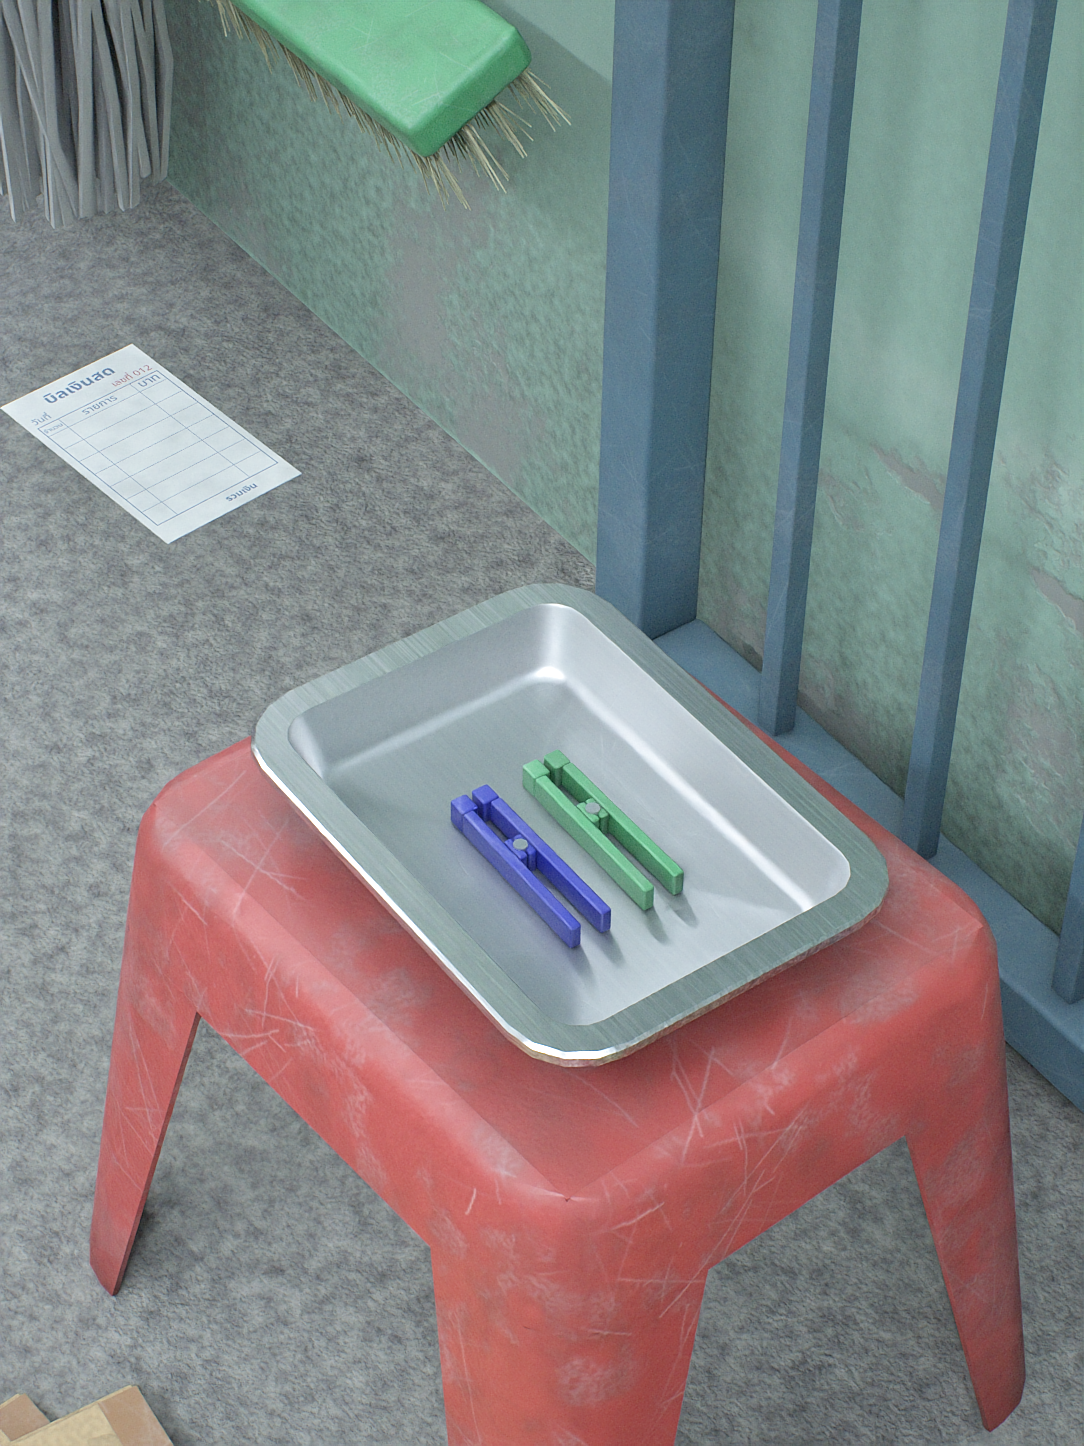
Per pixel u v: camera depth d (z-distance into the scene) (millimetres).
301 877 1071
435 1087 1006
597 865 1071
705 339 1340
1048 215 1174
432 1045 1018
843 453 1350
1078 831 1318
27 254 1760
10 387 1673
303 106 1636
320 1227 1276
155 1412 1211
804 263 1226
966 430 1182
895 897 1068
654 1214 988
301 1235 1273
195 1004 1099
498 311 1552
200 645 1528
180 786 1102
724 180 1342
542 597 1131
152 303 1728
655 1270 1003
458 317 1589
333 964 1042
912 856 1084
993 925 1312
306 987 1039
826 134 1180
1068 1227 1281
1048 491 1242
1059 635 1274
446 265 1577
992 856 1380
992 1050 1079
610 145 1286
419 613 1547
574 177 1442
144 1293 1251
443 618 1544
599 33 1377
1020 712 1318
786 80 1276
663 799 1095
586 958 1040
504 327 1553
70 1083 1328
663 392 1344
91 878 1414
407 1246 1270
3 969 1374
